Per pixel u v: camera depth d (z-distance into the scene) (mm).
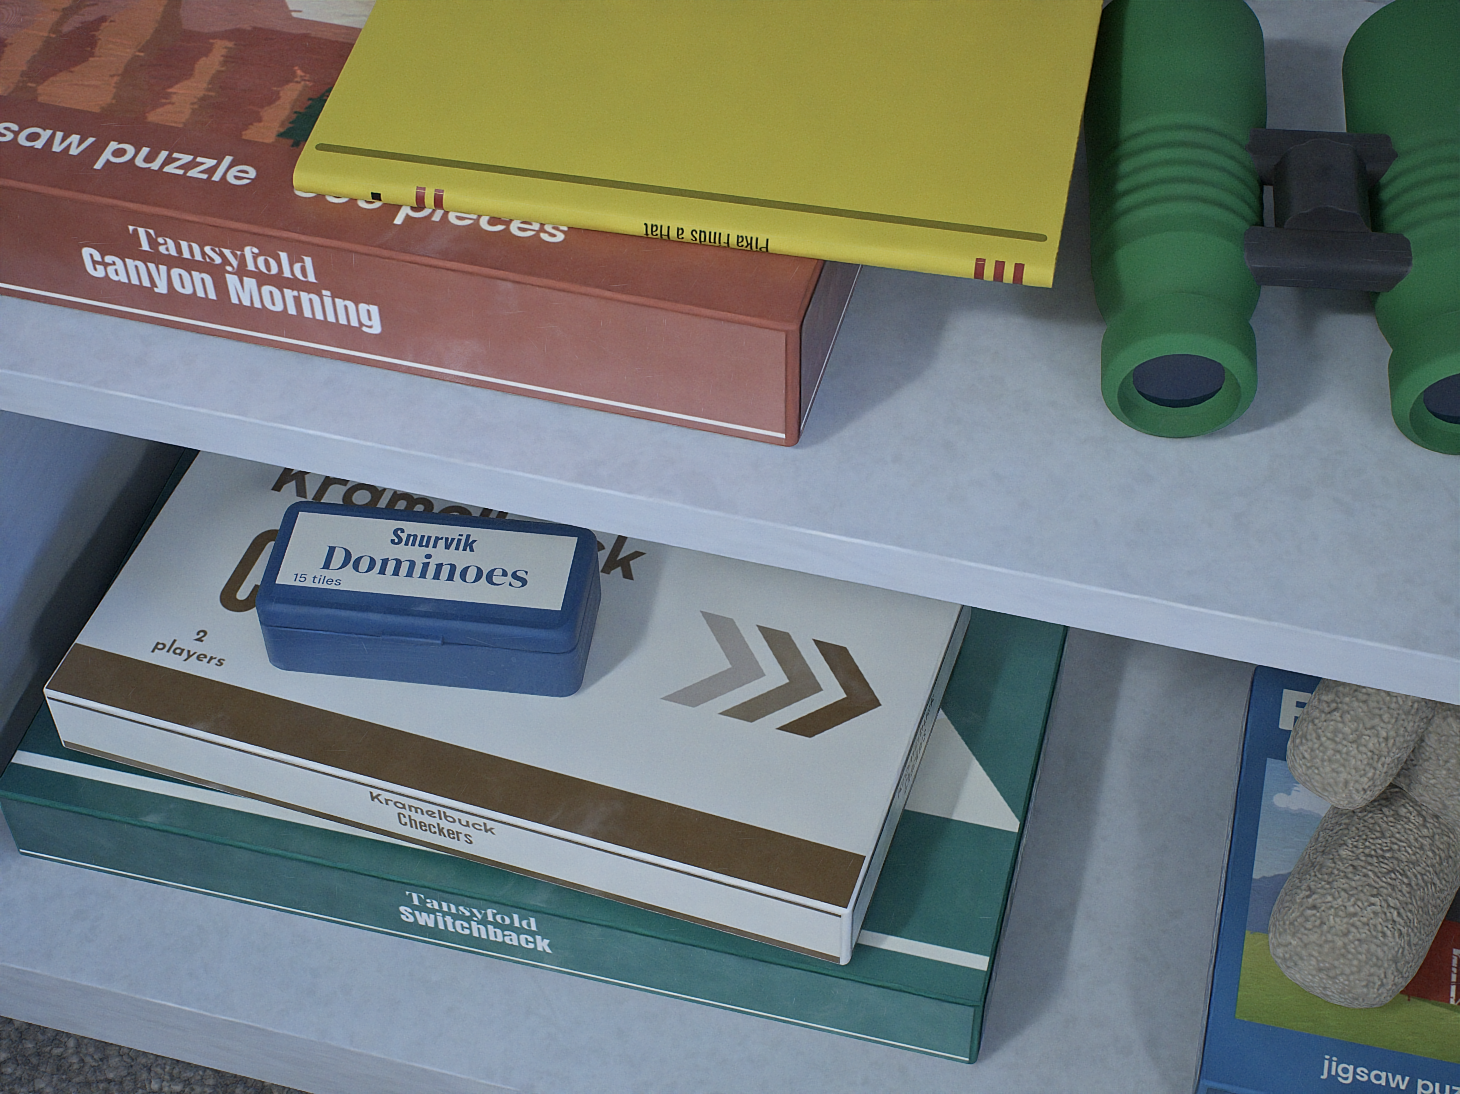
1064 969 983
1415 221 688
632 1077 954
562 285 664
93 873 1019
